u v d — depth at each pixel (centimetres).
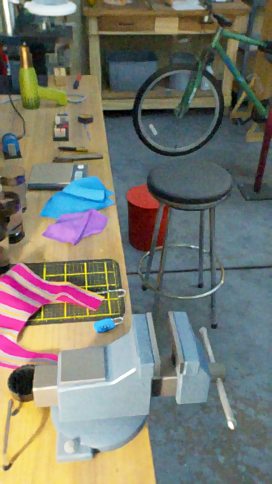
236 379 210.8
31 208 144.8
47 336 103.2
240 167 374.9
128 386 80.6
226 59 319.6
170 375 83.7
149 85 324.4
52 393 82.3
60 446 81.5
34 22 294.0
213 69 486.8
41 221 139.2
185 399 84.5
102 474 79.6
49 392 82.0
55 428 85.3
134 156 388.5
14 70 223.3
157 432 189.9
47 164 162.4
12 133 188.8
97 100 220.6
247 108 476.7
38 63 318.5
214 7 407.8
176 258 279.7
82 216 137.6
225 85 446.5
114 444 82.0
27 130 191.6
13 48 227.1
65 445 81.4
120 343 84.6
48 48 310.3
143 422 85.5
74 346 101.0
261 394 205.1
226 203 330.9
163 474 177.0
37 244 130.0
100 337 103.1
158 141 412.6
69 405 81.7
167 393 85.5
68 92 228.1
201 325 236.3
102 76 485.8
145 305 247.1
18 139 183.8
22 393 88.9
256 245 291.4
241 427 192.6
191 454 183.2
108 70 439.6
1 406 89.5
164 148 351.6
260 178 334.6
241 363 218.0
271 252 286.0
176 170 206.3
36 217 140.9
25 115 204.0
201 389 83.4
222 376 85.9
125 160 382.4
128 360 80.6
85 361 83.0
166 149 352.1
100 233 134.7
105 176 162.2
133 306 246.4
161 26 409.1
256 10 468.4
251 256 282.4
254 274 269.0
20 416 87.8
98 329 103.4
